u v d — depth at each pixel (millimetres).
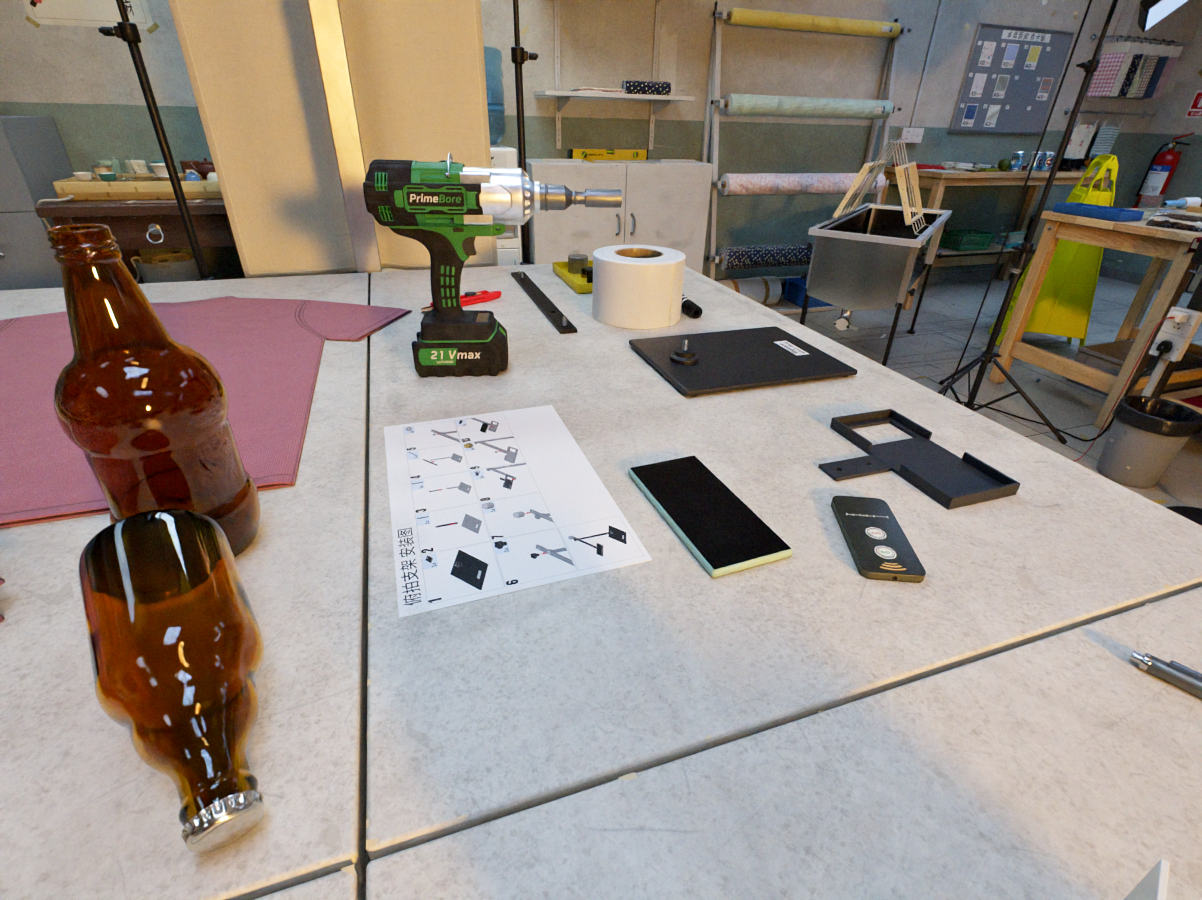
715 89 3219
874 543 476
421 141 1456
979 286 4484
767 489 556
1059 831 292
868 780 312
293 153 1389
